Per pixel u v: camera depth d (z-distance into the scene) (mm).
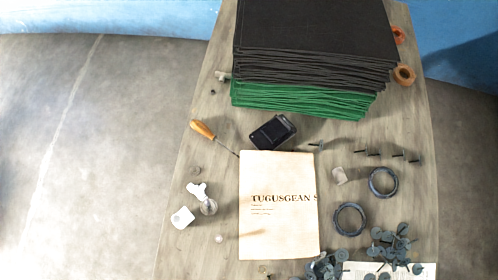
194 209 868
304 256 816
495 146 1856
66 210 1573
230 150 925
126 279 1439
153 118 1848
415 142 985
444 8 1527
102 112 1854
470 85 2036
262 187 898
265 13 811
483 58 1768
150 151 1756
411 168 943
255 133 950
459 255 1528
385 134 993
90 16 1987
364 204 890
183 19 1964
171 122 1840
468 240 1566
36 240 1477
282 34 779
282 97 955
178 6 1866
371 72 797
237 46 762
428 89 2031
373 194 904
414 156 962
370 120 1013
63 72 1984
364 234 850
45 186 1623
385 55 767
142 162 1725
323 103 959
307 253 819
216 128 980
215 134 971
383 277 790
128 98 1903
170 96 1918
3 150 1702
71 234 1516
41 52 2069
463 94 2036
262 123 993
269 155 921
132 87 1939
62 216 1555
